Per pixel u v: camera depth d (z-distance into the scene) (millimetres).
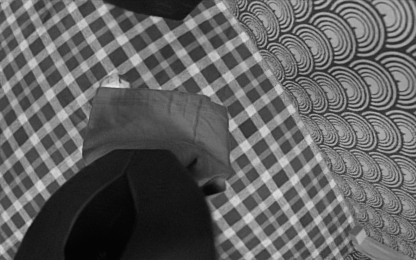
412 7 147
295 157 445
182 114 403
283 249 446
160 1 165
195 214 79
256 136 431
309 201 453
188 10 176
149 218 77
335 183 464
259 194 434
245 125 427
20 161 358
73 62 374
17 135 357
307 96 388
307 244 456
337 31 247
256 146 431
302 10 274
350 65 261
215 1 415
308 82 362
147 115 393
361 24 210
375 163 318
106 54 384
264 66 432
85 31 376
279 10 311
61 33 368
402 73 197
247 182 429
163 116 398
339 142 379
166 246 67
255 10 359
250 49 427
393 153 270
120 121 381
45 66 364
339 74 289
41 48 362
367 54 227
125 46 389
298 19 291
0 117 349
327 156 443
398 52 188
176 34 404
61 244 64
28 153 361
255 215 433
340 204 468
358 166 364
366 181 364
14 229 354
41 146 366
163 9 174
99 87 357
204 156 334
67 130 374
